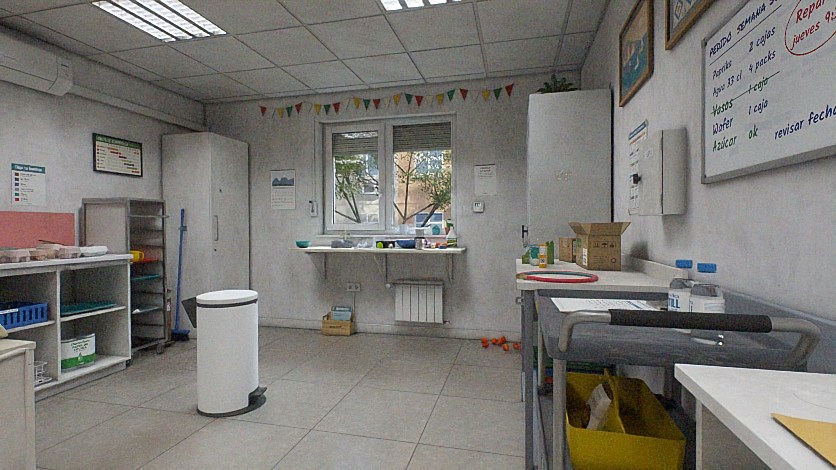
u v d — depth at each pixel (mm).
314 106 4274
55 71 2939
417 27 2850
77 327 3213
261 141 4434
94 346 2929
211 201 3905
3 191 2798
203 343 2332
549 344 804
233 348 2348
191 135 3945
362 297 4170
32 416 1281
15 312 2421
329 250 3762
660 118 1641
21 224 2895
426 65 3521
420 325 4023
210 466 1837
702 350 729
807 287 815
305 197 4313
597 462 931
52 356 2624
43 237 3029
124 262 3056
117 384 2804
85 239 3252
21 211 2900
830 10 741
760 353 708
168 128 4128
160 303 3481
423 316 3886
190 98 4387
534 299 1387
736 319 655
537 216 2531
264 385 2775
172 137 4000
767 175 944
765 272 952
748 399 474
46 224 3049
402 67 3563
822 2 761
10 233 2831
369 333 4116
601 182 2439
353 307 4182
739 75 1043
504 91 3797
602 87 2736
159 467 1831
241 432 2141
